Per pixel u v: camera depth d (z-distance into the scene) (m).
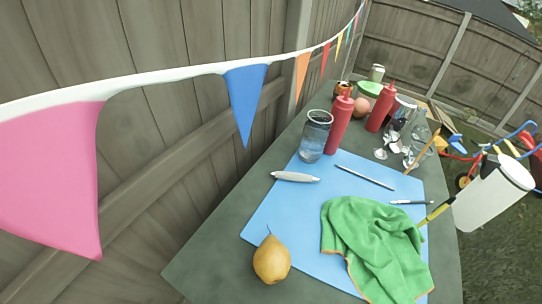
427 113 2.641
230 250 0.309
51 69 0.130
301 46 0.614
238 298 0.251
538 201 1.361
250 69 0.306
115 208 0.242
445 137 2.240
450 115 2.902
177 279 0.260
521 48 1.738
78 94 0.106
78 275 0.212
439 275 0.273
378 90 0.700
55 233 0.110
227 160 0.560
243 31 0.393
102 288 0.261
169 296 0.507
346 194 0.417
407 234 0.327
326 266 0.294
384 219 0.354
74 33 0.137
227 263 0.291
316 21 0.786
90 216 0.141
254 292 0.260
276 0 0.448
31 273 0.131
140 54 0.219
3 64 0.087
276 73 0.635
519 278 0.819
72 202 0.122
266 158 0.495
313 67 0.954
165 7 0.219
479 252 1.050
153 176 0.297
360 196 0.414
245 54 0.437
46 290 0.147
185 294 0.245
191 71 0.199
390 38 2.878
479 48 2.175
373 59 3.267
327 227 0.342
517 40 1.731
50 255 0.156
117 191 0.249
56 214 0.110
